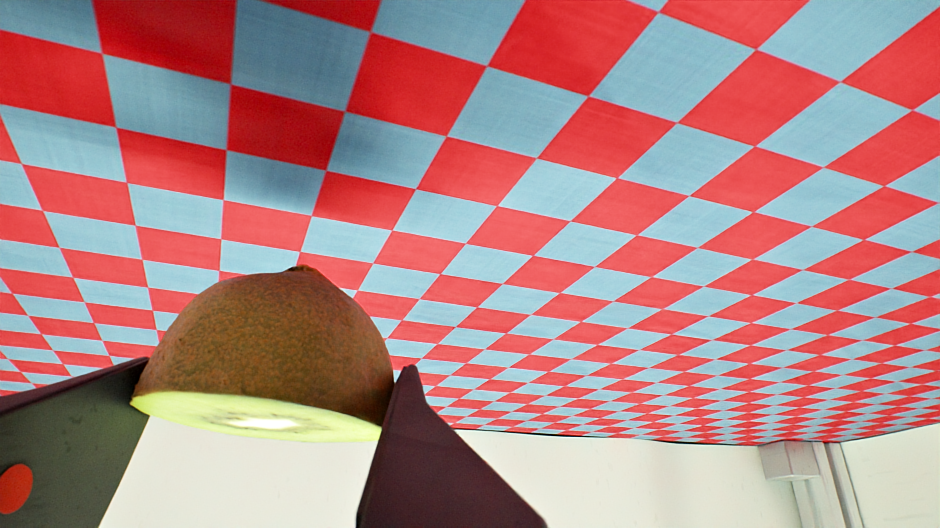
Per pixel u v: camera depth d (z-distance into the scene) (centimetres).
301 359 10.9
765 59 13.1
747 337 30.3
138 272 22.3
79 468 11.1
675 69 13.4
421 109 14.4
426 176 17.0
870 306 26.7
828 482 58.4
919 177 17.4
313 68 13.2
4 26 11.9
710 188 17.8
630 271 22.9
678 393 40.7
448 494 7.1
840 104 14.5
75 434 11.0
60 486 10.7
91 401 11.4
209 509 41.0
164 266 21.9
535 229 19.9
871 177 17.4
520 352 31.8
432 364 33.6
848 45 12.8
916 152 16.3
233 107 14.2
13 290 23.6
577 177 17.2
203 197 17.8
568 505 52.1
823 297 25.7
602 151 16.1
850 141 15.8
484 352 31.7
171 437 42.2
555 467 53.3
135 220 18.9
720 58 13.1
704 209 18.9
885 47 12.8
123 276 22.6
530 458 52.7
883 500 57.3
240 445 43.5
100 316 26.3
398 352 31.5
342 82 13.6
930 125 15.2
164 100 14.0
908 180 17.5
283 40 12.4
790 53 13.0
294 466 44.5
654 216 19.2
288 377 10.6
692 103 14.4
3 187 17.1
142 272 22.3
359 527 6.6
